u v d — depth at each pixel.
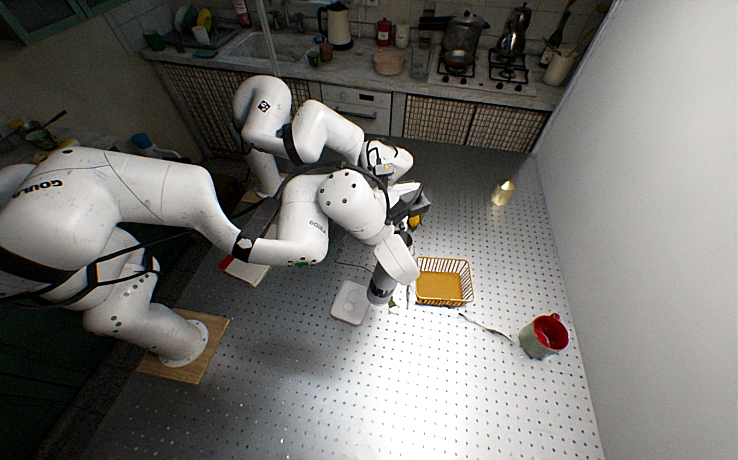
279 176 1.128
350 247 1.021
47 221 0.276
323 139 0.680
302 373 0.777
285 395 0.746
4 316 1.118
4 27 1.107
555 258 1.003
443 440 0.694
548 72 1.636
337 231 1.062
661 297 0.596
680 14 0.657
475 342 0.831
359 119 1.916
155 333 0.647
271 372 0.778
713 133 0.542
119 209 0.337
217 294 0.910
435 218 1.104
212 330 0.830
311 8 1.999
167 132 2.178
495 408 0.734
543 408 0.735
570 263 0.929
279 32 2.074
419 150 1.347
